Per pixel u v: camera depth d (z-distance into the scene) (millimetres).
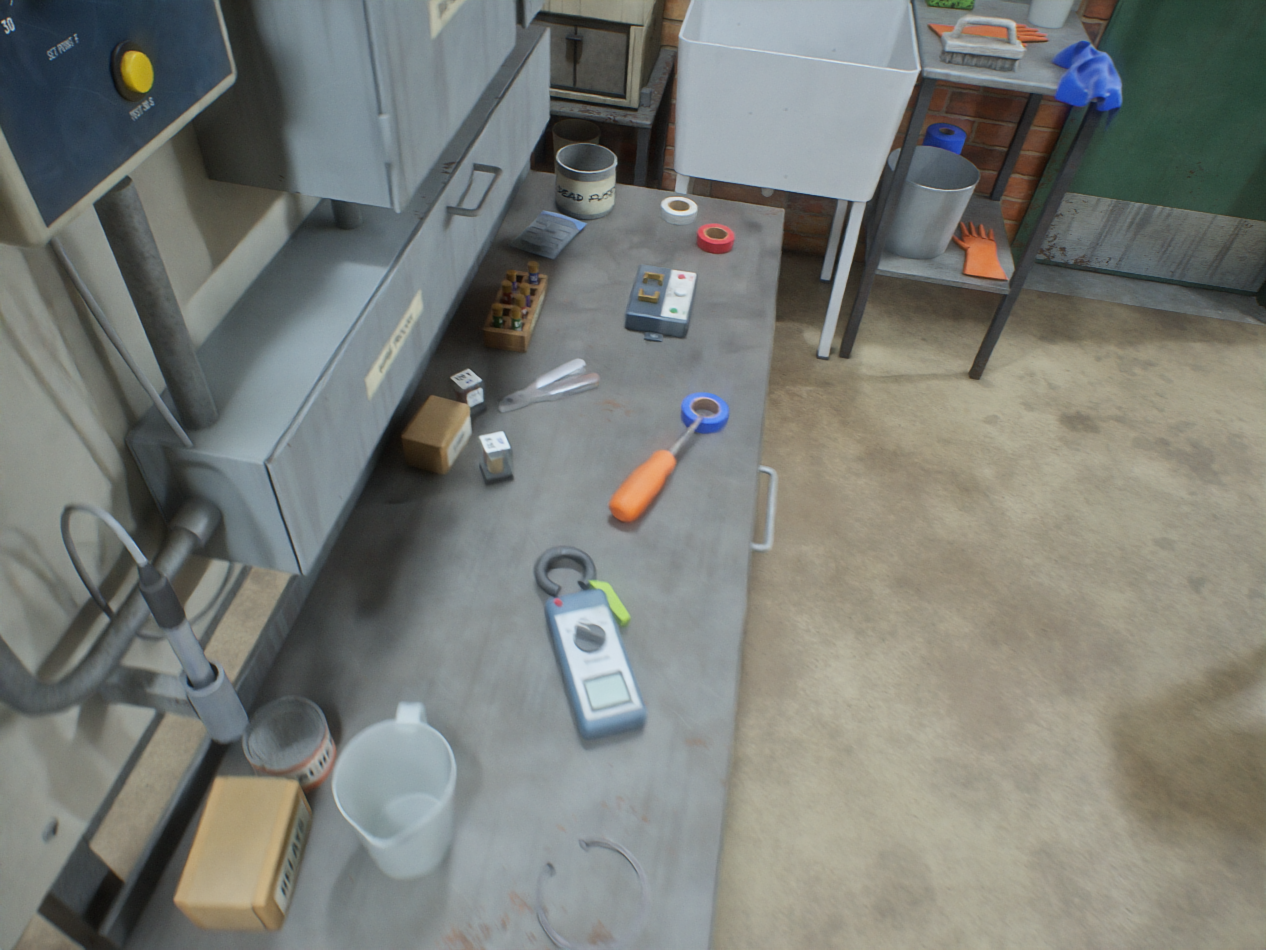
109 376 582
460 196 910
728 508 1062
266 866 690
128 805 1618
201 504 637
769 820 1685
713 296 1359
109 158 441
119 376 592
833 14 2390
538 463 1091
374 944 713
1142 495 2362
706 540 1026
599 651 881
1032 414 2558
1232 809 1769
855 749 1799
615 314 1309
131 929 702
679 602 963
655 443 1129
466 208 873
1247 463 2480
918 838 1682
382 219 817
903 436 2453
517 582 966
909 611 2045
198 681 594
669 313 1270
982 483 2349
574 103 2321
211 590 759
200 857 691
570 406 1165
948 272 2453
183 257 639
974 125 2654
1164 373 2737
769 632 1977
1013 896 1622
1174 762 1831
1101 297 2999
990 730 1850
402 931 721
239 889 677
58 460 549
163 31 464
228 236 692
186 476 625
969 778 1774
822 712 1851
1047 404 2593
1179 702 1931
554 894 749
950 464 2390
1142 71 2614
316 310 719
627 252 1425
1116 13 2375
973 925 1582
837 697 1877
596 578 977
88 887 689
